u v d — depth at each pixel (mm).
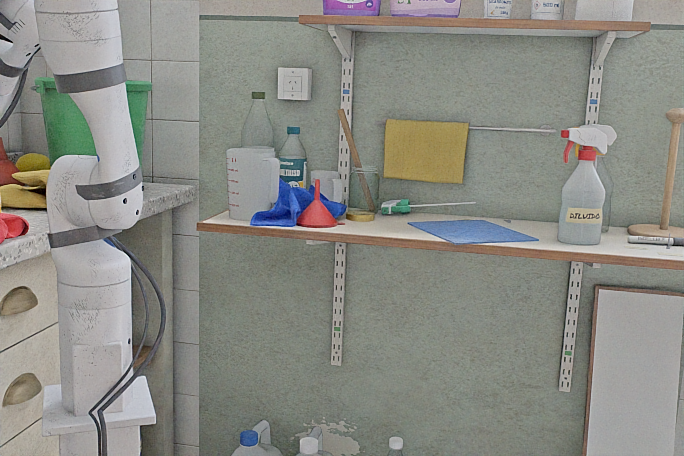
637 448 1739
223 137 1922
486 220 1761
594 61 1684
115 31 866
